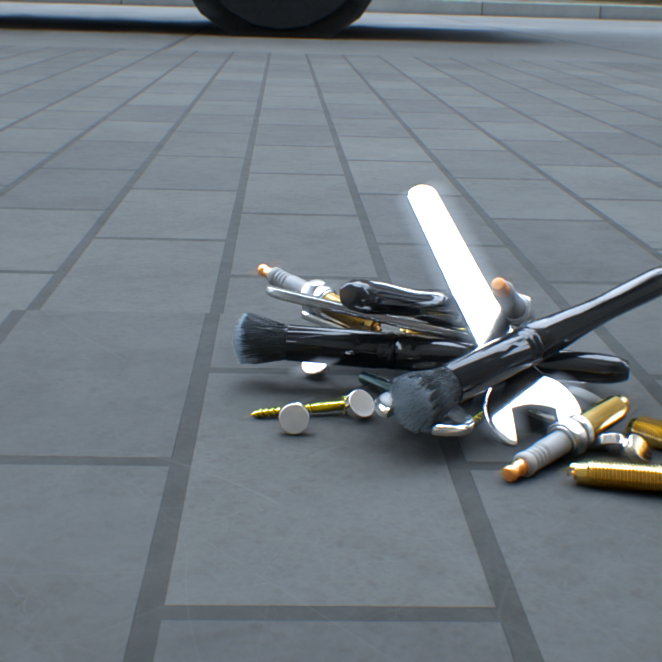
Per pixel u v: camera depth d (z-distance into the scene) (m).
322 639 0.292
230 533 0.347
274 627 0.296
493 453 0.413
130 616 0.300
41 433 0.419
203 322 0.563
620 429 0.440
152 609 0.303
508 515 0.364
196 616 0.301
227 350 0.521
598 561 0.336
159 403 0.452
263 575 0.323
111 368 0.492
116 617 0.299
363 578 0.323
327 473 0.392
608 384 0.491
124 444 0.411
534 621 0.303
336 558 0.333
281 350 0.468
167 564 0.327
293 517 0.358
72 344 0.523
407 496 0.376
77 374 0.483
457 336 0.464
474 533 0.352
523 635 0.296
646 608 0.311
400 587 0.318
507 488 0.384
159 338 0.536
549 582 0.324
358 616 0.303
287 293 0.438
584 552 0.342
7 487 0.373
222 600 0.309
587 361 0.452
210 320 0.567
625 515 0.367
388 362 0.462
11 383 0.470
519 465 0.389
